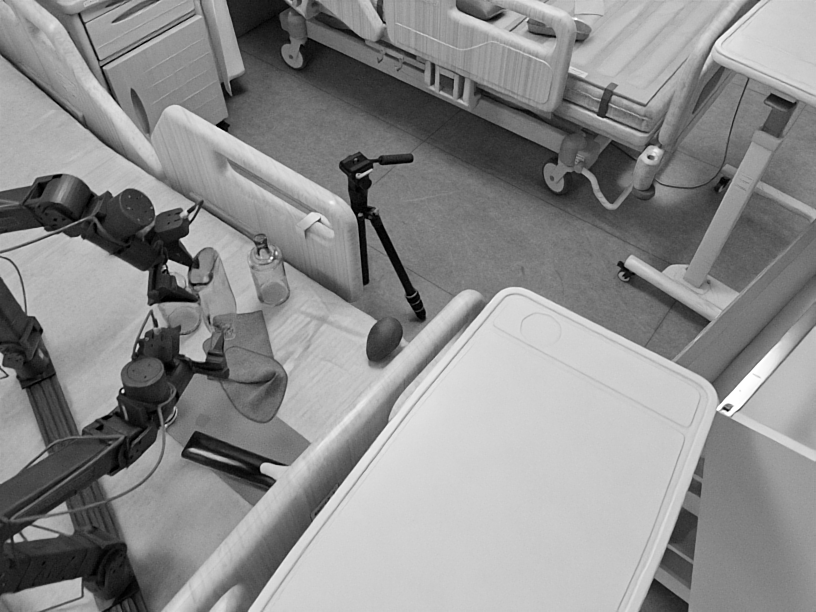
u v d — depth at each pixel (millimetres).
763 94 3048
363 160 1843
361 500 971
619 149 2818
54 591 1160
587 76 2094
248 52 3257
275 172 1478
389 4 2274
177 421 1353
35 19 1743
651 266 2426
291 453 1310
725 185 2634
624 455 1013
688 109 1966
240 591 1002
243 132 2889
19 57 1983
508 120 2571
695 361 1318
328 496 1078
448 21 2163
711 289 2225
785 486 1128
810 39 1652
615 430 1038
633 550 927
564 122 2490
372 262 2439
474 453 1015
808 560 1185
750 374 1197
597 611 880
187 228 1075
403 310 2307
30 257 1622
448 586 899
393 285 2374
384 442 1025
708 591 1497
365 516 957
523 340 1140
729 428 1155
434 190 2668
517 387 1084
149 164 1886
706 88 2024
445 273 2407
